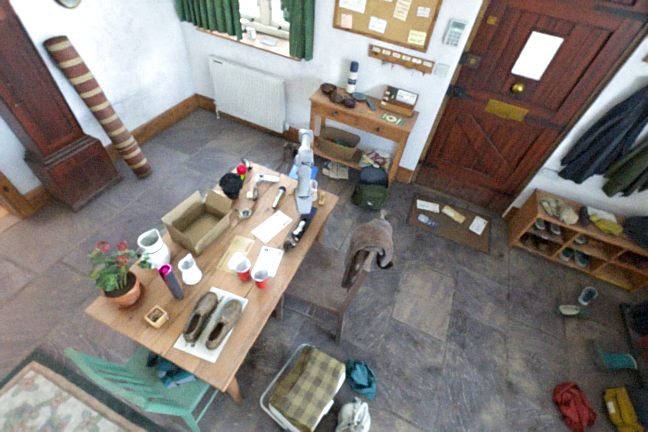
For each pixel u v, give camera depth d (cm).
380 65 259.4
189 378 141.0
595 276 266.3
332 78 284.6
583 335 232.4
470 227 293.6
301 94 309.4
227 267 153.0
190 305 138.3
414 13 224.2
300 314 197.6
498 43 221.0
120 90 280.2
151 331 129.1
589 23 193.5
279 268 156.1
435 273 254.9
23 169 232.5
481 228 294.2
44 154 223.0
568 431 188.3
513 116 245.9
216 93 339.0
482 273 260.2
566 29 201.4
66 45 214.9
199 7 285.4
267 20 306.6
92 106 238.8
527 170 270.2
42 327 193.9
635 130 209.0
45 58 220.2
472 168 292.6
